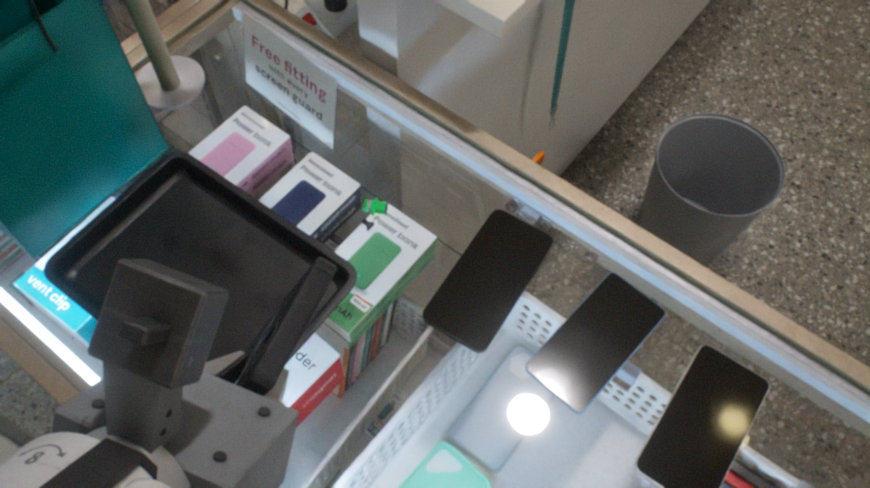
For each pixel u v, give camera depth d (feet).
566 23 3.902
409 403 2.601
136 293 1.007
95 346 1.014
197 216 2.618
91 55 2.264
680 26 7.161
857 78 7.153
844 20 7.543
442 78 3.438
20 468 0.936
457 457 2.784
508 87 4.221
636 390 2.723
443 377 2.727
